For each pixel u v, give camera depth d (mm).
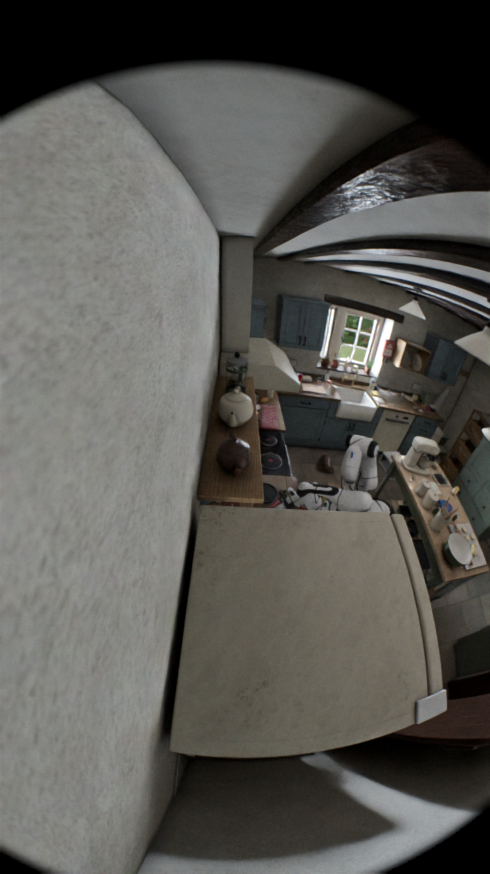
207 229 525
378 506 1011
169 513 409
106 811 81
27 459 99
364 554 565
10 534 88
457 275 376
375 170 77
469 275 306
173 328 337
